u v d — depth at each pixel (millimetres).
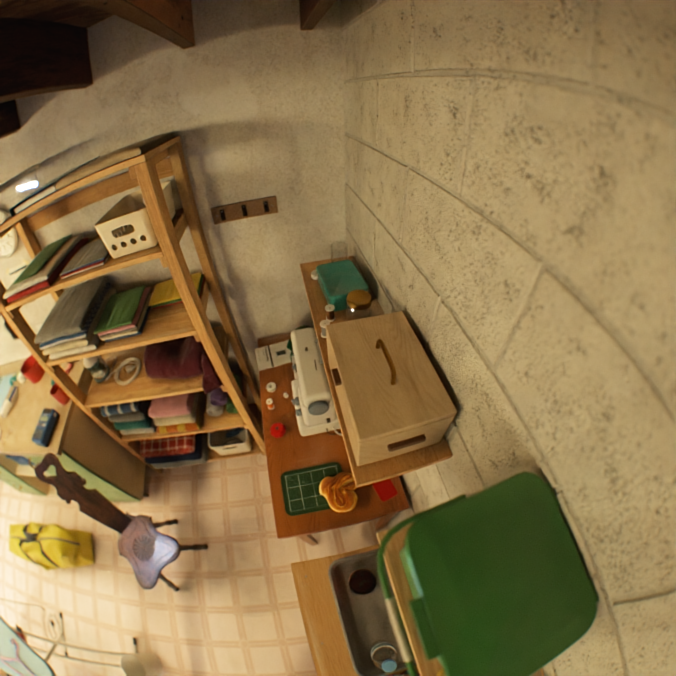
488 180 343
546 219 264
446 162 425
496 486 308
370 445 517
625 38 75
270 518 1513
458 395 544
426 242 569
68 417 996
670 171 103
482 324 435
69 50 351
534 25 156
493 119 290
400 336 664
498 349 402
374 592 637
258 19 599
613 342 202
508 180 306
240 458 1795
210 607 1075
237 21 586
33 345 776
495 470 432
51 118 544
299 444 1120
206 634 943
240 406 1312
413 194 574
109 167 528
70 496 829
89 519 1317
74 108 571
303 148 973
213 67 682
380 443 522
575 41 126
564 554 223
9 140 483
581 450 247
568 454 268
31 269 660
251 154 940
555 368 289
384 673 422
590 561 198
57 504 1319
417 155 510
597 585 173
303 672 831
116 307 955
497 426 421
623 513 170
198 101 750
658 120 93
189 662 777
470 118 336
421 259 608
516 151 275
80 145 676
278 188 1058
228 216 1066
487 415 449
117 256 732
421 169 511
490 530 267
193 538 1377
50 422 904
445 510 295
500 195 329
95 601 892
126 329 912
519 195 295
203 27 566
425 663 265
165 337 939
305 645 959
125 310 939
